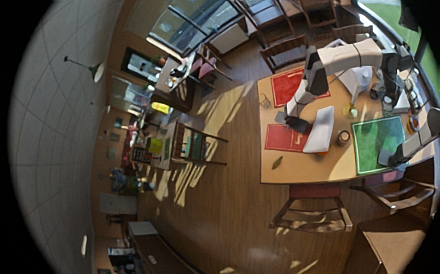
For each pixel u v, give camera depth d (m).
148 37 1.983
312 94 0.315
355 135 0.397
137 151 3.331
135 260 2.172
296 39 0.618
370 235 0.294
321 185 0.654
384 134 0.277
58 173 0.781
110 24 1.106
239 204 1.508
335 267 0.468
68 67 0.599
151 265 1.249
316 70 0.223
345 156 0.419
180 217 2.248
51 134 0.572
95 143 3.992
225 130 2.015
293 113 0.491
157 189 3.299
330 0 0.411
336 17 0.553
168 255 1.770
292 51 1.517
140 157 3.378
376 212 0.451
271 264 0.943
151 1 1.081
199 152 1.563
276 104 0.734
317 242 0.764
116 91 3.558
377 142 0.304
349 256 0.418
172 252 1.859
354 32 0.347
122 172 4.869
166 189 2.889
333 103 0.504
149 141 1.615
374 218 0.441
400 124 0.199
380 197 0.239
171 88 2.235
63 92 0.710
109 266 1.363
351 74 0.337
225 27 1.930
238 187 1.593
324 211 0.464
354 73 0.311
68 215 0.823
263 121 0.774
